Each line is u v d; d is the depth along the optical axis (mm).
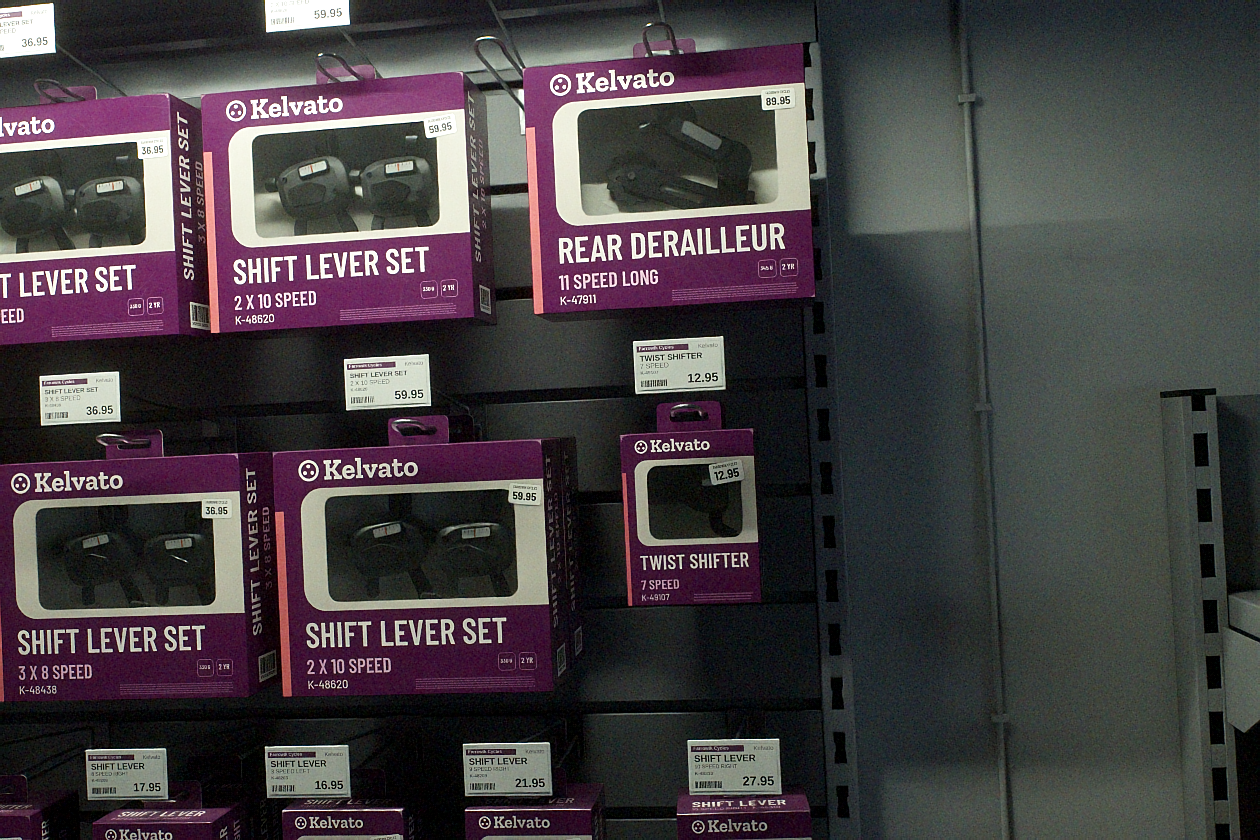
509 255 1152
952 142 1168
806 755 1110
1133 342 1144
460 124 964
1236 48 1135
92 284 991
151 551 998
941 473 1166
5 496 1006
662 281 948
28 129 1000
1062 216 1154
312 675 969
